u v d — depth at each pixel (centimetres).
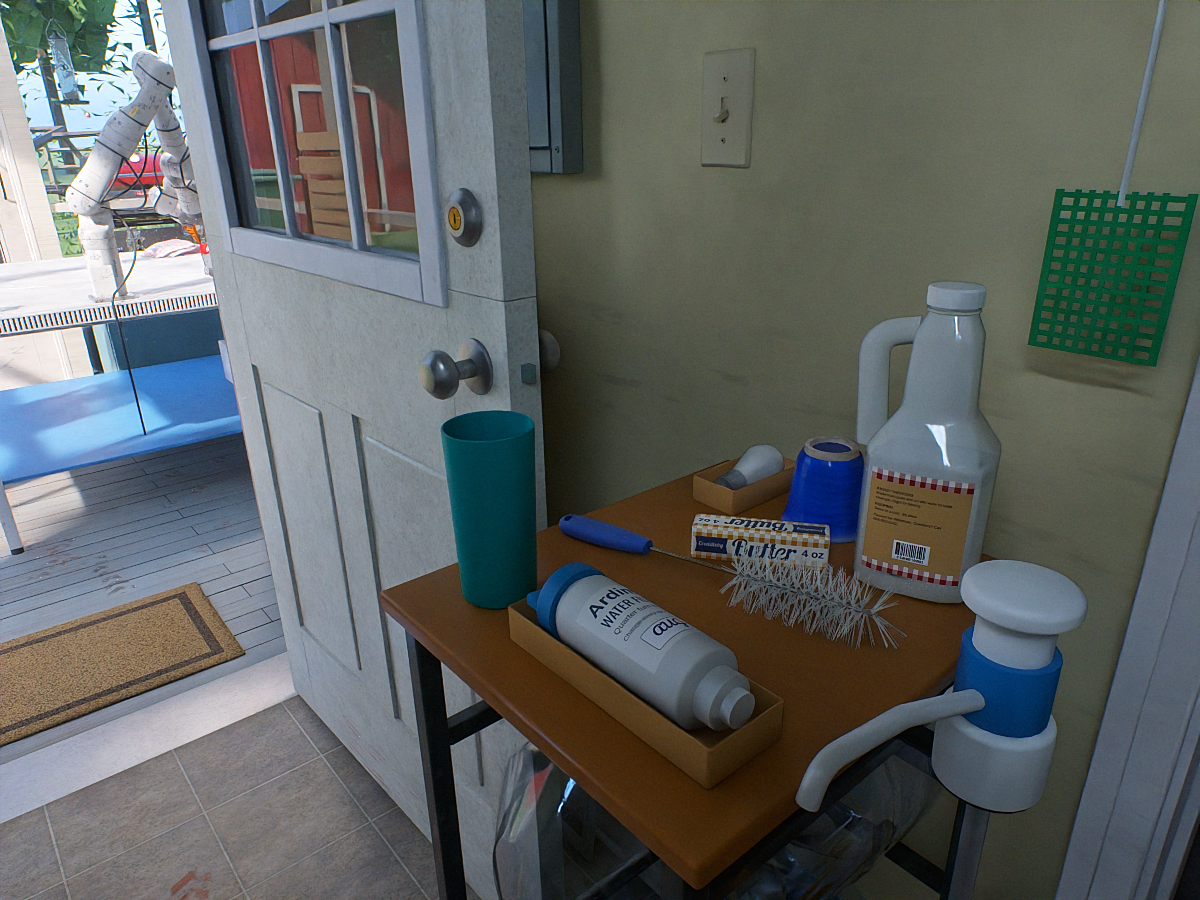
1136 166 59.9
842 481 75.3
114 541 257.5
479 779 121.8
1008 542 75.0
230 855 144.5
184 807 154.9
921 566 65.8
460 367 88.5
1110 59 59.4
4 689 188.2
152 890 138.0
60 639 206.6
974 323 61.3
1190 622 63.8
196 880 139.7
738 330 93.3
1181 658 65.0
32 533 263.7
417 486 110.7
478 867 130.7
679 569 72.7
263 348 140.4
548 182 112.8
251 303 138.8
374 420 114.8
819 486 75.9
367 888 137.7
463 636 63.6
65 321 237.5
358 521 129.4
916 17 69.2
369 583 133.0
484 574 65.6
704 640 52.0
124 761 166.0
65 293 261.0
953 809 87.5
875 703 55.5
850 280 80.5
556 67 100.4
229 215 134.6
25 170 369.4
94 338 418.1
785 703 55.6
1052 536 71.7
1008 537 74.9
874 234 77.3
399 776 147.4
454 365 86.3
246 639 206.3
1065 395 67.8
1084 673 72.7
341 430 124.6
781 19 79.0
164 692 187.2
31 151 368.9
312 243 113.5
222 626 211.0
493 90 76.5
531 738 54.5
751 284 90.1
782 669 59.1
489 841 124.5
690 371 101.0
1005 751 52.2
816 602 61.1
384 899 135.7
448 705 122.8
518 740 108.0
